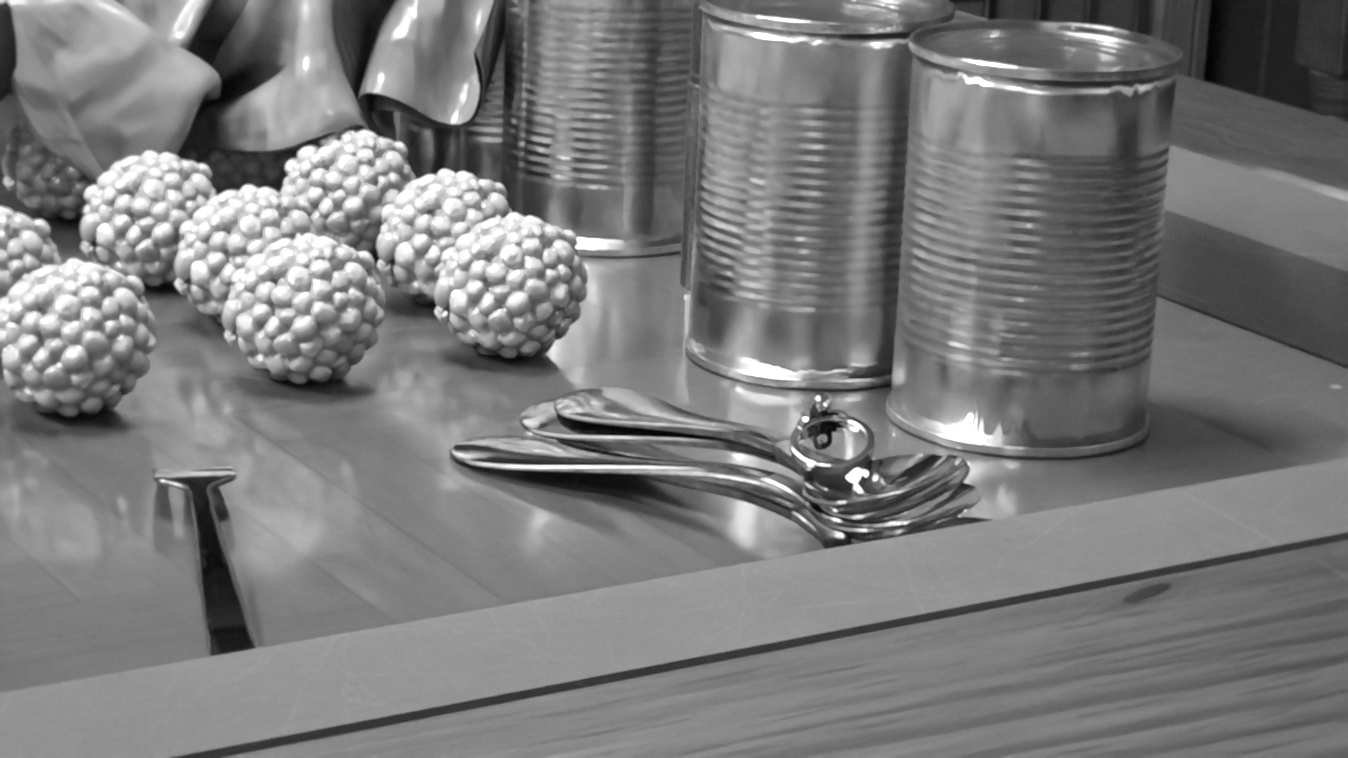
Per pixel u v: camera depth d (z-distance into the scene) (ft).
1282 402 3.048
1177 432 2.914
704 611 2.074
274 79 3.441
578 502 2.652
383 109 3.488
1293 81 10.529
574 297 3.039
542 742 1.849
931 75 2.784
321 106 3.363
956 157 2.774
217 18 3.457
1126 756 1.864
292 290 2.886
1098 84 2.724
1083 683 1.973
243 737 1.842
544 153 3.447
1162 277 3.402
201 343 3.068
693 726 1.882
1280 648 2.046
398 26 3.489
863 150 2.937
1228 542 2.250
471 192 3.185
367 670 1.951
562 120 3.426
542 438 2.751
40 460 2.701
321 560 2.489
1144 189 2.787
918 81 2.811
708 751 1.846
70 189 3.466
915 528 2.412
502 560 2.506
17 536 2.514
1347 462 2.445
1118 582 2.175
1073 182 2.747
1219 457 2.845
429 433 2.819
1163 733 1.900
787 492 2.527
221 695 1.902
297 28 3.380
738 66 2.944
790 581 2.136
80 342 2.760
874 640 2.031
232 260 3.067
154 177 3.206
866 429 2.498
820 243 2.957
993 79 2.733
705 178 3.019
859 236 2.962
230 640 2.297
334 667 1.953
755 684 1.950
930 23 2.936
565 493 2.673
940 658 2.005
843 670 1.979
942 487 2.450
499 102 3.637
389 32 3.488
